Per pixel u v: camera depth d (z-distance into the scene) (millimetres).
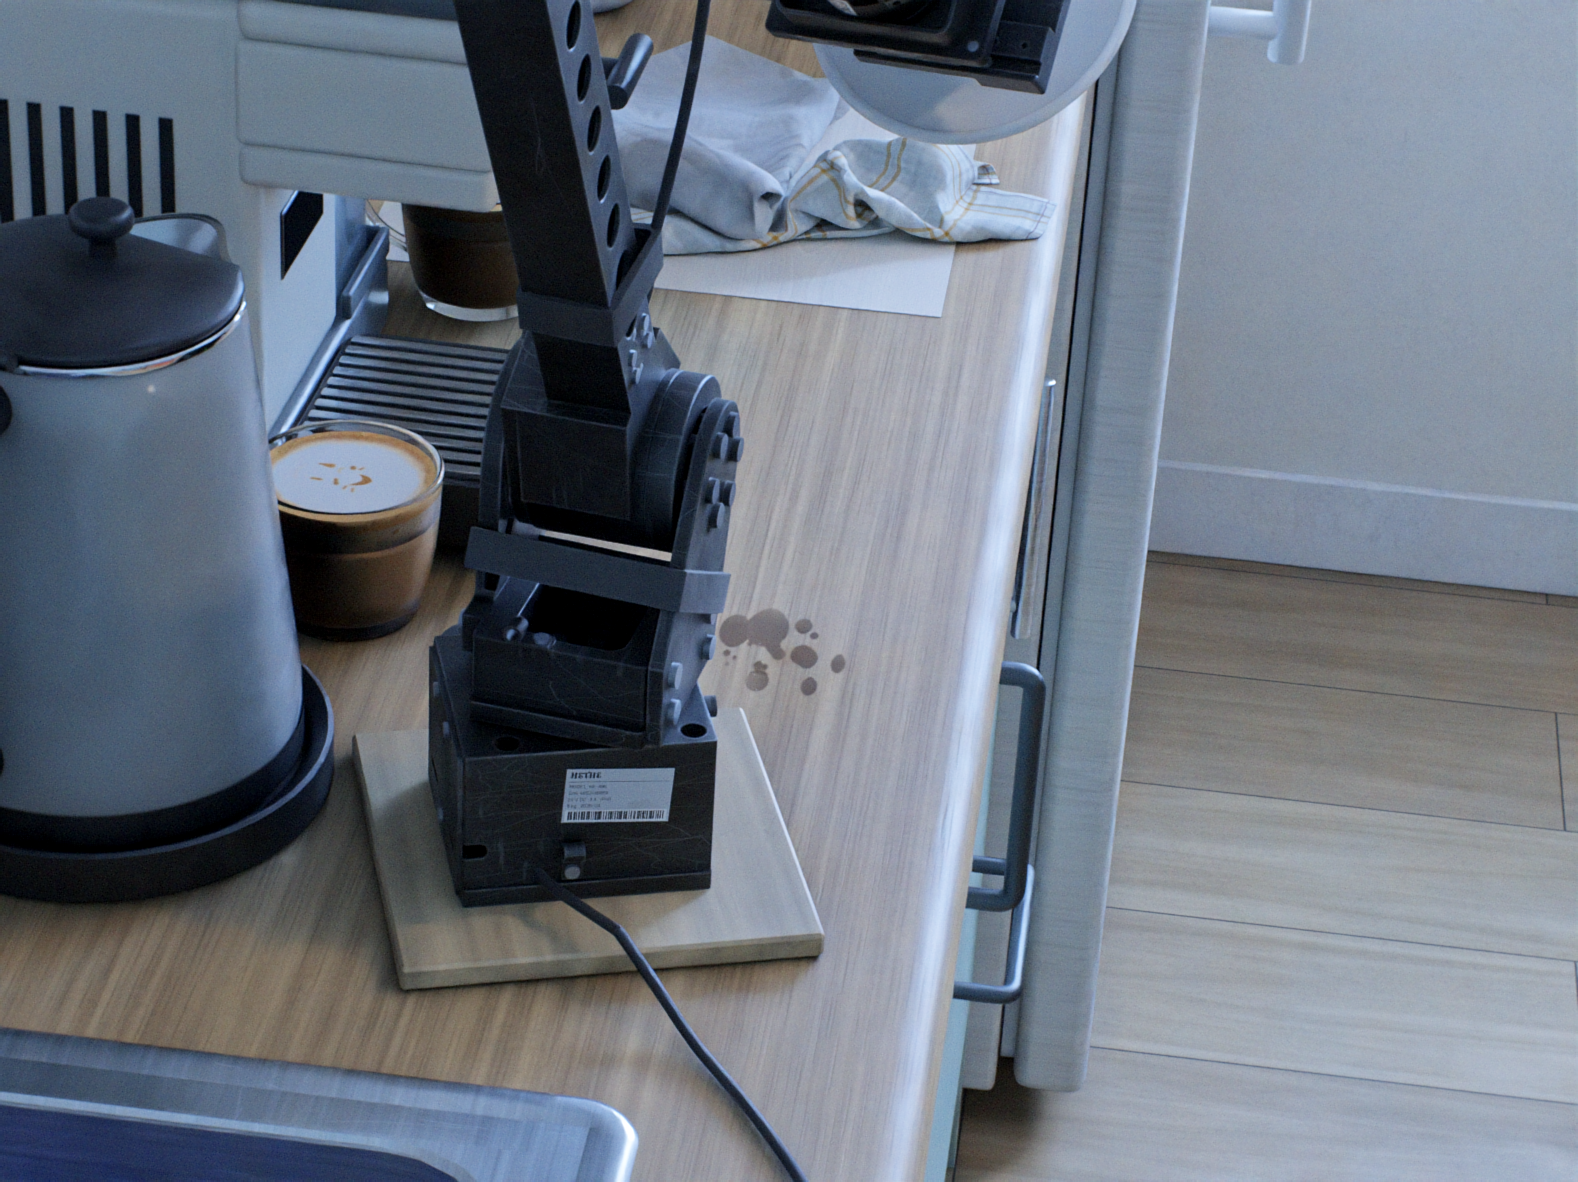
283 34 1585
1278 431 3477
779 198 1964
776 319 1924
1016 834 1851
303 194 1694
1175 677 3359
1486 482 3477
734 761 1568
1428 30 3270
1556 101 3287
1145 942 3028
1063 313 2481
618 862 1480
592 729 1448
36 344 1398
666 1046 1426
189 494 1436
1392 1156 2820
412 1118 1379
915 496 1781
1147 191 2431
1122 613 2586
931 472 1801
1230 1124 2842
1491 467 3468
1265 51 3297
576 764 1453
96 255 1446
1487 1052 2931
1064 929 2720
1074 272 2468
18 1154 1388
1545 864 3147
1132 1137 2823
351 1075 1395
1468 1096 2884
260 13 1582
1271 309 3417
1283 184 3356
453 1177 1359
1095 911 2711
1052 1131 2824
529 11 1224
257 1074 1393
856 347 1903
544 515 1459
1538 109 3293
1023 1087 2866
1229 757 3257
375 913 1486
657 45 2204
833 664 1654
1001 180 2075
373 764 1553
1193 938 3035
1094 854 2686
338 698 1612
